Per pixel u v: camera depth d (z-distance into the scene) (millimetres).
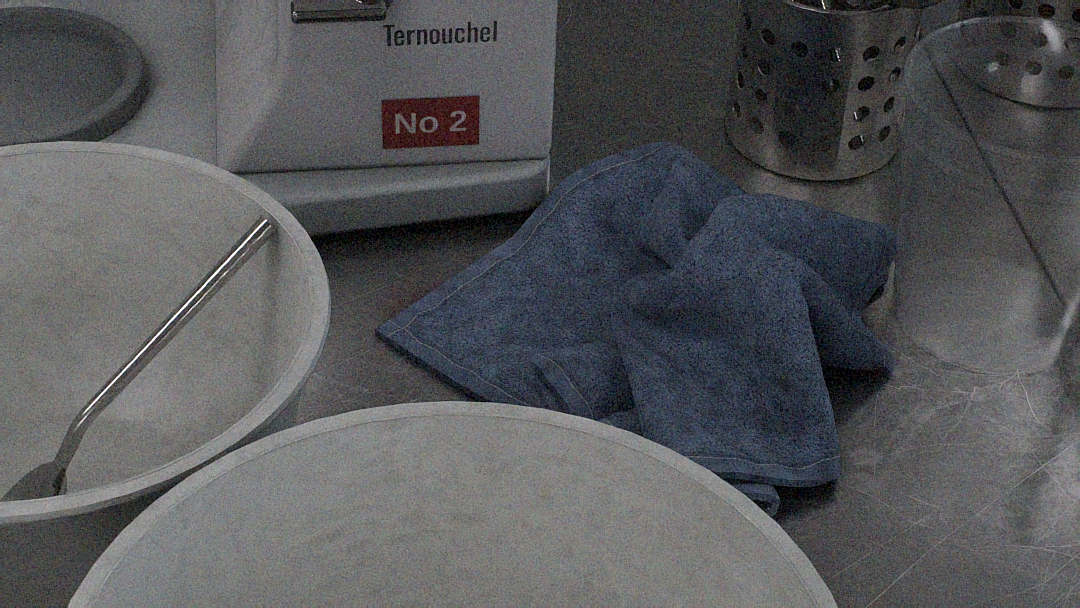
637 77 1165
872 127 1070
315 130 1004
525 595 774
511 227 1046
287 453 725
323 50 975
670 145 1035
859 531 877
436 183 1019
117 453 891
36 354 914
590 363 923
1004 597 849
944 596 848
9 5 1141
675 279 915
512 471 749
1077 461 918
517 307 987
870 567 860
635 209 1030
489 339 966
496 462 748
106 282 910
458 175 1023
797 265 898
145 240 897
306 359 772
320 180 1015
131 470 883
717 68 1176
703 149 1109
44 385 911
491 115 1013
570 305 989
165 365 913
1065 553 871
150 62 1098
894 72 1119
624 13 1223
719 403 913
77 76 1079
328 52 976
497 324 976
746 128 1090
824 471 890
